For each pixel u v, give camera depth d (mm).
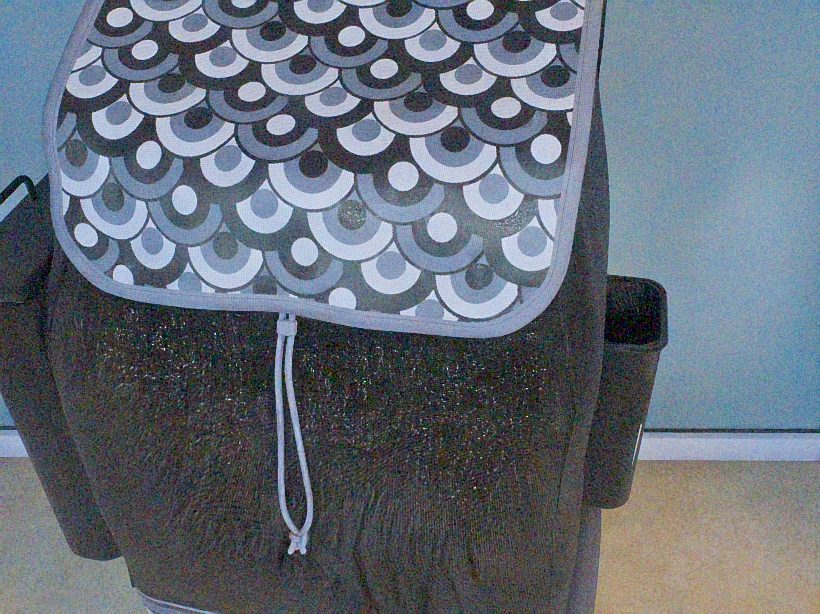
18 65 911
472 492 574
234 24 575
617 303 751
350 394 563
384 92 535
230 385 567
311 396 563
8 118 950
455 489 575
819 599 1082
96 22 582
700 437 1225
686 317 1104
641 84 907
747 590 1093
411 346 546
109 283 568
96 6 588
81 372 595
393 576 644
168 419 599
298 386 562
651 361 684
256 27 573
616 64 894
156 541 665
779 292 1075
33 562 1146
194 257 535
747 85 905
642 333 761
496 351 537
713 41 876
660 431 1231
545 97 519
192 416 591
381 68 546
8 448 1271
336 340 559
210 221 526
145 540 672
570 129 506
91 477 667
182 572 683
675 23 866
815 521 1169
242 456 596
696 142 948
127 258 557
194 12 582
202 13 581
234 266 530
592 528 955
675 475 1232
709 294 1080
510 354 537
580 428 563
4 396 673
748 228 1017
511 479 564
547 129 506
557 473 573
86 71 562
